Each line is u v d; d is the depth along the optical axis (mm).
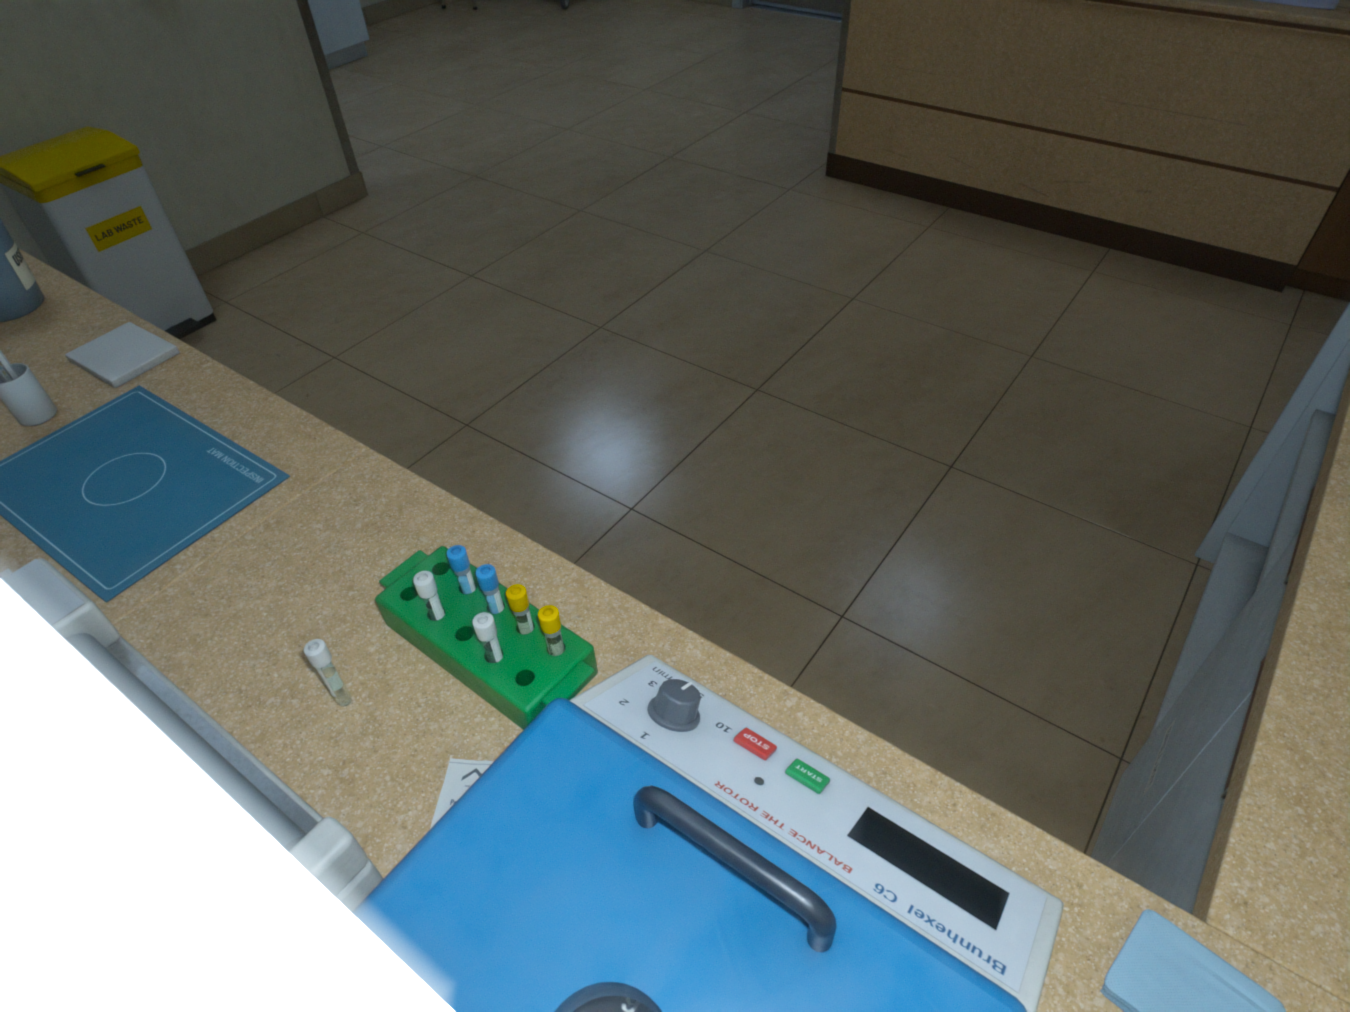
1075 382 2438
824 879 406
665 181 3481
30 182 2257
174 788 85
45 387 1045
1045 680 1738
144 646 757
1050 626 1833
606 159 3657
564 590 787
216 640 759
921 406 2384
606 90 4255
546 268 3006
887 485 2162
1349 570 772
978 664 1771
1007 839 608
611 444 2312
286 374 2598
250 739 686
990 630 1831
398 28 5129
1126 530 2024
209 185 2958
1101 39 2615
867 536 2039
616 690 535
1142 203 2819
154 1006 71
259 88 2963
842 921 392
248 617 776
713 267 2972
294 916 75
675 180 3485
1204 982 523
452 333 2729
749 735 521
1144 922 549
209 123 2876
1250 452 2204
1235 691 952
